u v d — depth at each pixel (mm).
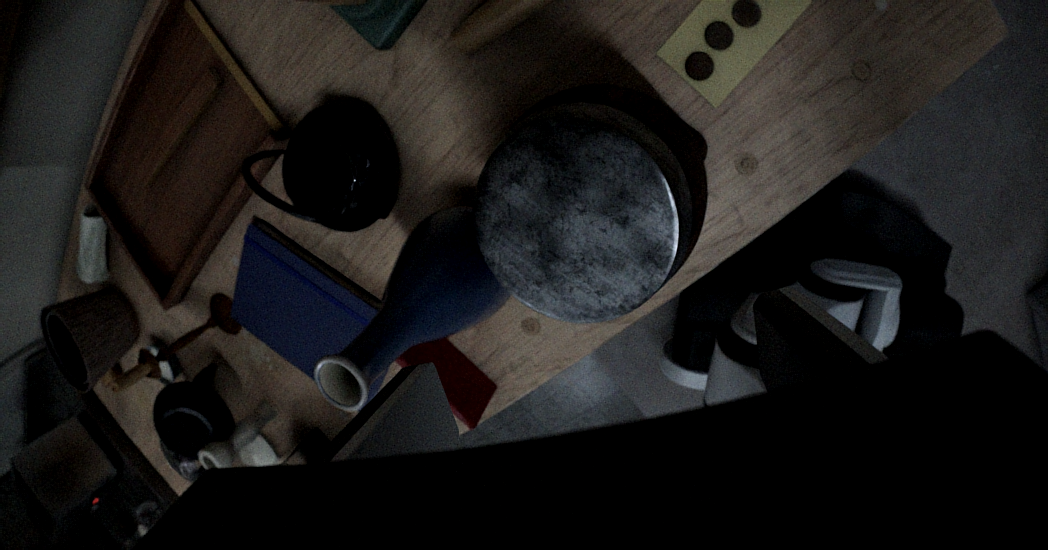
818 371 66
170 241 603
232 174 528
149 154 545
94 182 598
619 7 367
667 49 367
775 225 1049
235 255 582
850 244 1007
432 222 393
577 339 485
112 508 1083
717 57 358
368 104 459
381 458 51
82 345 591
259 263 549
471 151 447
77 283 748
